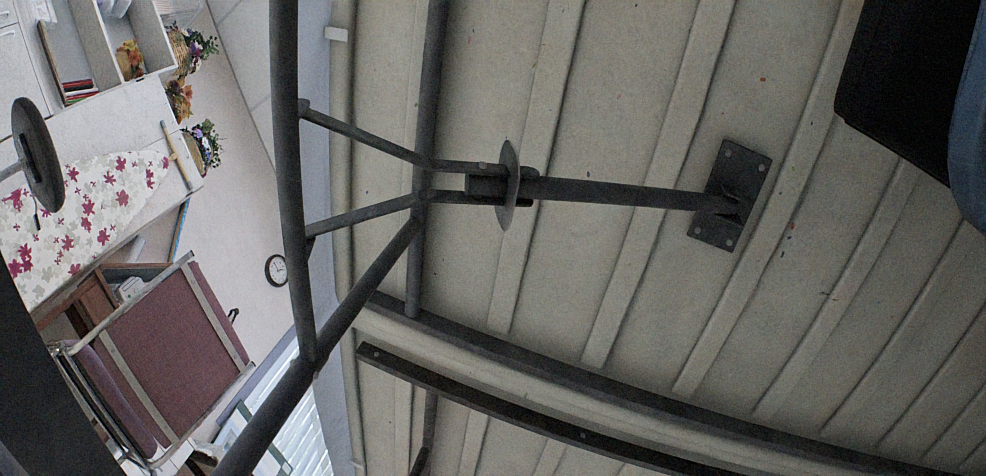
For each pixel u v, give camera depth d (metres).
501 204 0.353
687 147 0.453
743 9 0.378
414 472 0.764
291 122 0.240
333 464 0.892
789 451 0.577
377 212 0.327
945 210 0.383
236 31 2.313
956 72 0.158
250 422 0.282
